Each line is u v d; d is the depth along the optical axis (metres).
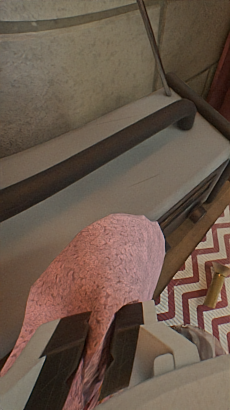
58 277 0.119
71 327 0.098
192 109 0.236
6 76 0.269
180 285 0.319
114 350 0.097
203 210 0.318
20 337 0.127
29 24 0.260
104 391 0.097
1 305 0.158
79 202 0.194
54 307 0.118
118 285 0.109
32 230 0.177
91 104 0.379
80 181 0.202
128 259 0.123
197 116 0.277
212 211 0.388
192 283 0.325
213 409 0.065
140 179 0.219
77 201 0.194
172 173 0.231
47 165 0.201
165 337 0.093
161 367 0.082
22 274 0.165
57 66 0.297
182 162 0.241
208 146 0.261
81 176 0.173
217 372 0.072
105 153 0.180
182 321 0.300
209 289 0.315
